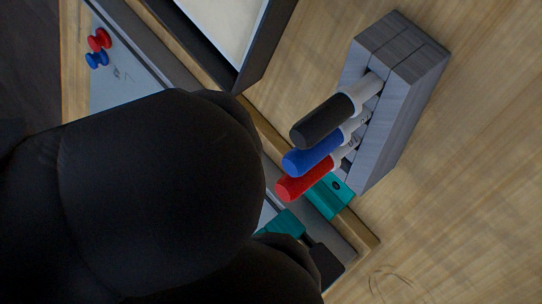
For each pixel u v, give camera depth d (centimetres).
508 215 42.3
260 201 5.6
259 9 46.4
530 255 42.8
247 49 50.0
